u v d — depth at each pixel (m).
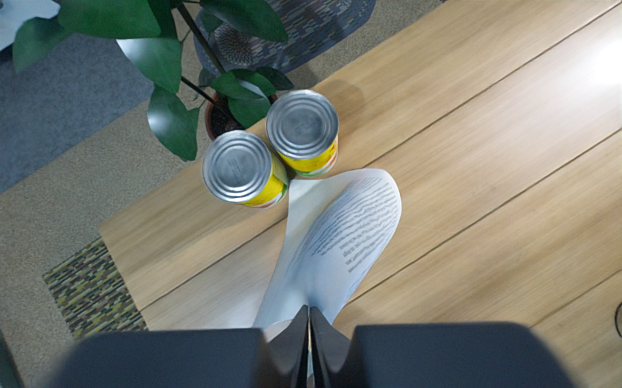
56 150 1.237
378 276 0.350
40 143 1.247
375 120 0.374
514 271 0.338
